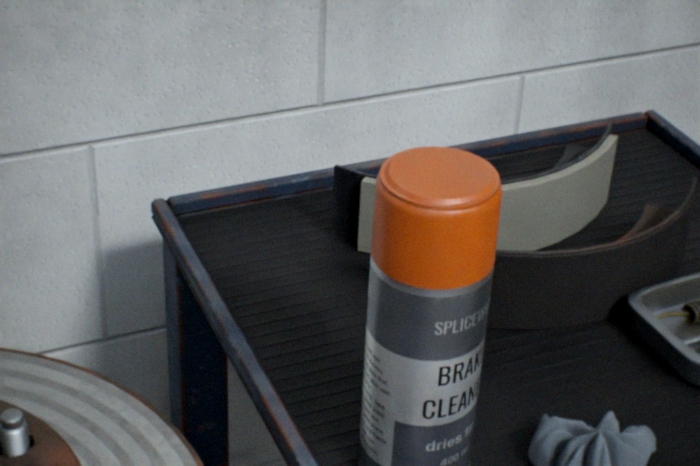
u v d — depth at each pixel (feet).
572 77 3.968
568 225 3.161
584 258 2.773
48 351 3.720
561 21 3.837
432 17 3.645
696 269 3.093
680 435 2.587
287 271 3.022
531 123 4.000
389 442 2.342
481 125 3.924
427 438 2.315
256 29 3.440
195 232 3.145
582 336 2.852
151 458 2.266
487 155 3.506
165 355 3.901
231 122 3.561
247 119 3.577
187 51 3.392
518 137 3.530
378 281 2.193
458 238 2.085
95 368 3.820
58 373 2.452
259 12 3.417
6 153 3.337
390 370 2.256
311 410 2.606
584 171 3.100
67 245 3.558
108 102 3.378
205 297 2.858
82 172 3.456
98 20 3.246
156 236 3.660
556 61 3.910
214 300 2.839
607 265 2.809
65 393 2.403
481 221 2.090
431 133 3.863
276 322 2.853
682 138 3.564
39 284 3.588
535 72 3.900
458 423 2.325
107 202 3.537
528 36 3.817
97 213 3.542
